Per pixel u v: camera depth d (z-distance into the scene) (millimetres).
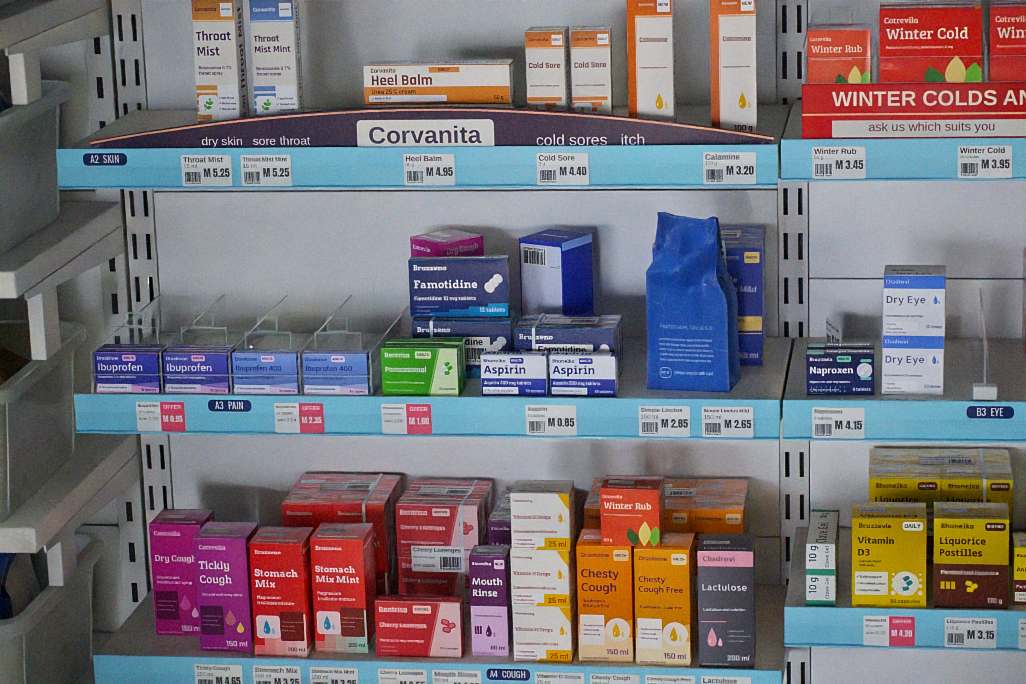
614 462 3024
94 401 2791
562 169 2655
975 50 2579
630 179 2649
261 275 3032
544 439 3029
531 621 2803
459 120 2667
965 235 2902
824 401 2675
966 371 2786
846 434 2678
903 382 2702
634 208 2949
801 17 2895
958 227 2901
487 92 2703
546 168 2657
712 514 2885
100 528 3140
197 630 2921
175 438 3096
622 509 2765
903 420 2668
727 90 2662
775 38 2881
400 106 2720
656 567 2765
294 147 2693
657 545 2768
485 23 2924
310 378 2760
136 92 2998
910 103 2596
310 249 3016
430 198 2981
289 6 2712
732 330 2763
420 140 2678
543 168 2658
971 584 2719
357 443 3064
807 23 2889
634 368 2842
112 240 3003
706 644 2775
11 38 2663
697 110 2872
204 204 3021
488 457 3045
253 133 2702
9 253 2766
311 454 3075
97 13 2944
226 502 3105
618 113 2869
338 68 2960
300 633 2841
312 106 2975
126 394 2785
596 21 2905
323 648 2860
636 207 2948
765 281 2925
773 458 2995
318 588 2844
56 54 3007
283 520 2958
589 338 2757
